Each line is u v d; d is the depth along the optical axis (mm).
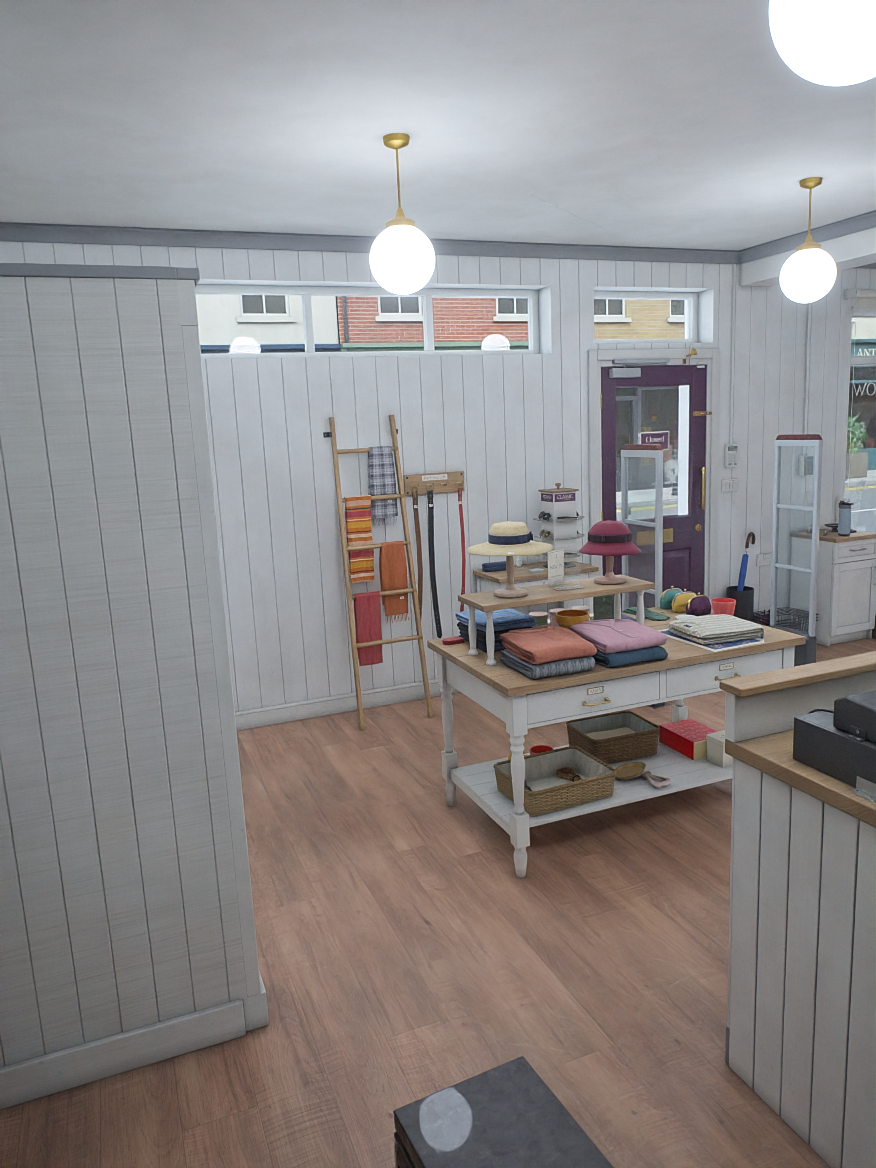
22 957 2179
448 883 3191
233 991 2414
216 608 2226
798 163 3729
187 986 2360
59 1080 2250
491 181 3782
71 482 2048
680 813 3662
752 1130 2033
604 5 2215
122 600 2135
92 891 2220
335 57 2448
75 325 2001
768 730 2097
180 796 2269
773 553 5625
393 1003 2541
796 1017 1972
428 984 2620
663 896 3038
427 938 2855
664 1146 2000
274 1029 2454
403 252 3108
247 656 4920
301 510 4905
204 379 4592
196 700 2244
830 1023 1873
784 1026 2013
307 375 4797
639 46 2471
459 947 2798
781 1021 2021
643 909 2964
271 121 2927
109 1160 2034
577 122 3080
